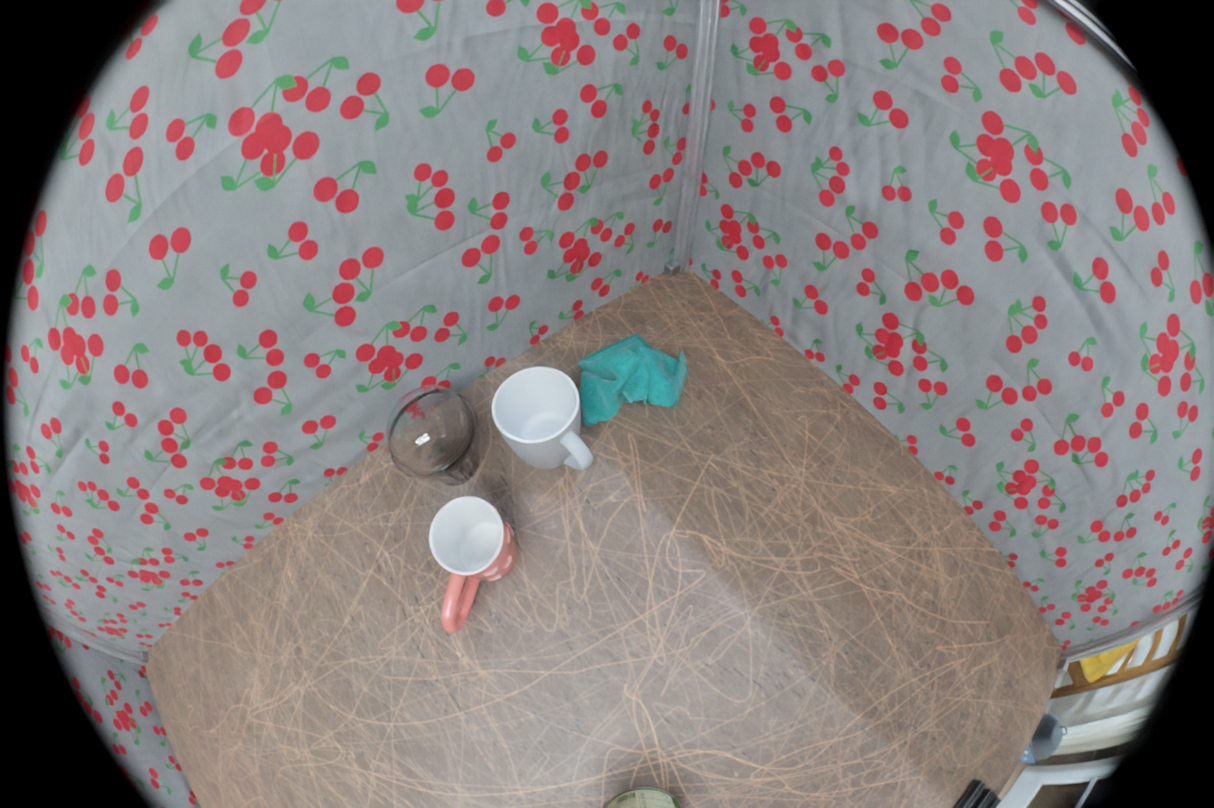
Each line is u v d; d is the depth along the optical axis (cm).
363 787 19.3
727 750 24.7
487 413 44.6
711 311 54.0
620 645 31.0
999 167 16.0
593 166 36.3
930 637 28.1
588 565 35.3
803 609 32.1
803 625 31.2
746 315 53.7
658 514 38.1
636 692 28.5
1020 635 24.5
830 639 30.0
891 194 27.2
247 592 29.4
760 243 45.0
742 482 39.9
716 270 54.5
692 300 55.2
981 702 21.2
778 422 43.9
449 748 24.1
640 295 55.7
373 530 36.1
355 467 40.2
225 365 21.1
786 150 33.6
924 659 26.8
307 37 10.4
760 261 46.8
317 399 31.3
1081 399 17.0
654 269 56.9
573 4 20.4
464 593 31.1
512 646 30.7
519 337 47.6
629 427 43.6
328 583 32.2
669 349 49.9
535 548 36.1
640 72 30.0
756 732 25.5
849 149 27.8
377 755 22.1
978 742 17.9
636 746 25.4
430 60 18.3
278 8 6.8
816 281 41.4
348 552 34.4
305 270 23.1
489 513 33.8
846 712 25.3
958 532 34.5
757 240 45.1
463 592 31.2
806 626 31.1
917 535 35.1
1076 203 10.6
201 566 26.1
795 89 27.5
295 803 14.3
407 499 38.4
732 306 54.7
